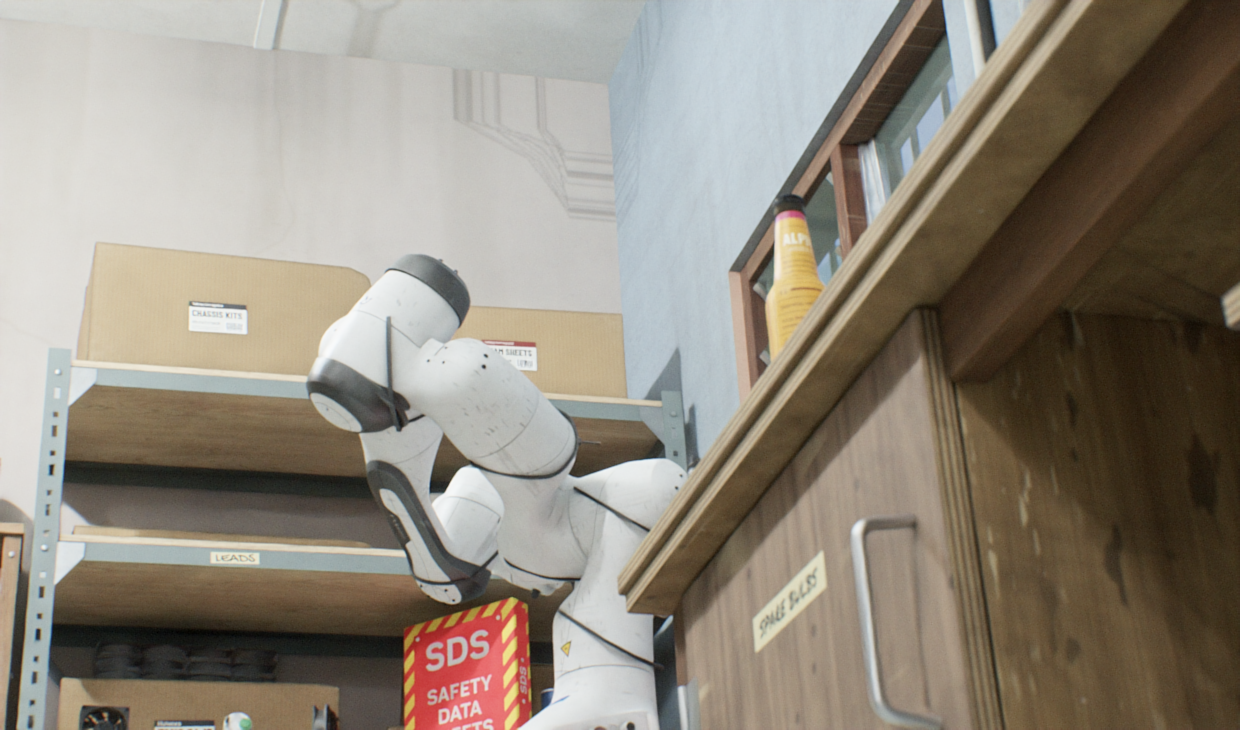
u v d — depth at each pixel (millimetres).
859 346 1478
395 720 4402
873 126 3719
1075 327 1441
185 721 4102
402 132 5078
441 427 2352
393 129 5075
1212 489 1408
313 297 4296
